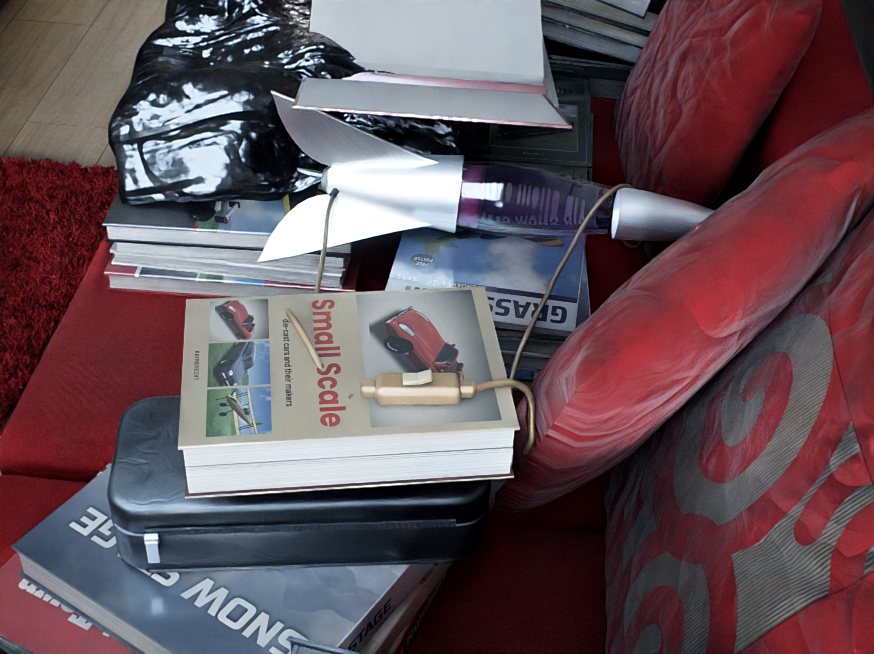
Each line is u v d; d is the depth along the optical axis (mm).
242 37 1518
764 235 949
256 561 966
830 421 868
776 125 1418
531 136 1687
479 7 1538
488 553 1184
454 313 962
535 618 1125
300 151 1458
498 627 1115
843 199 984
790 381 928
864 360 878
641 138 1552
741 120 1395
